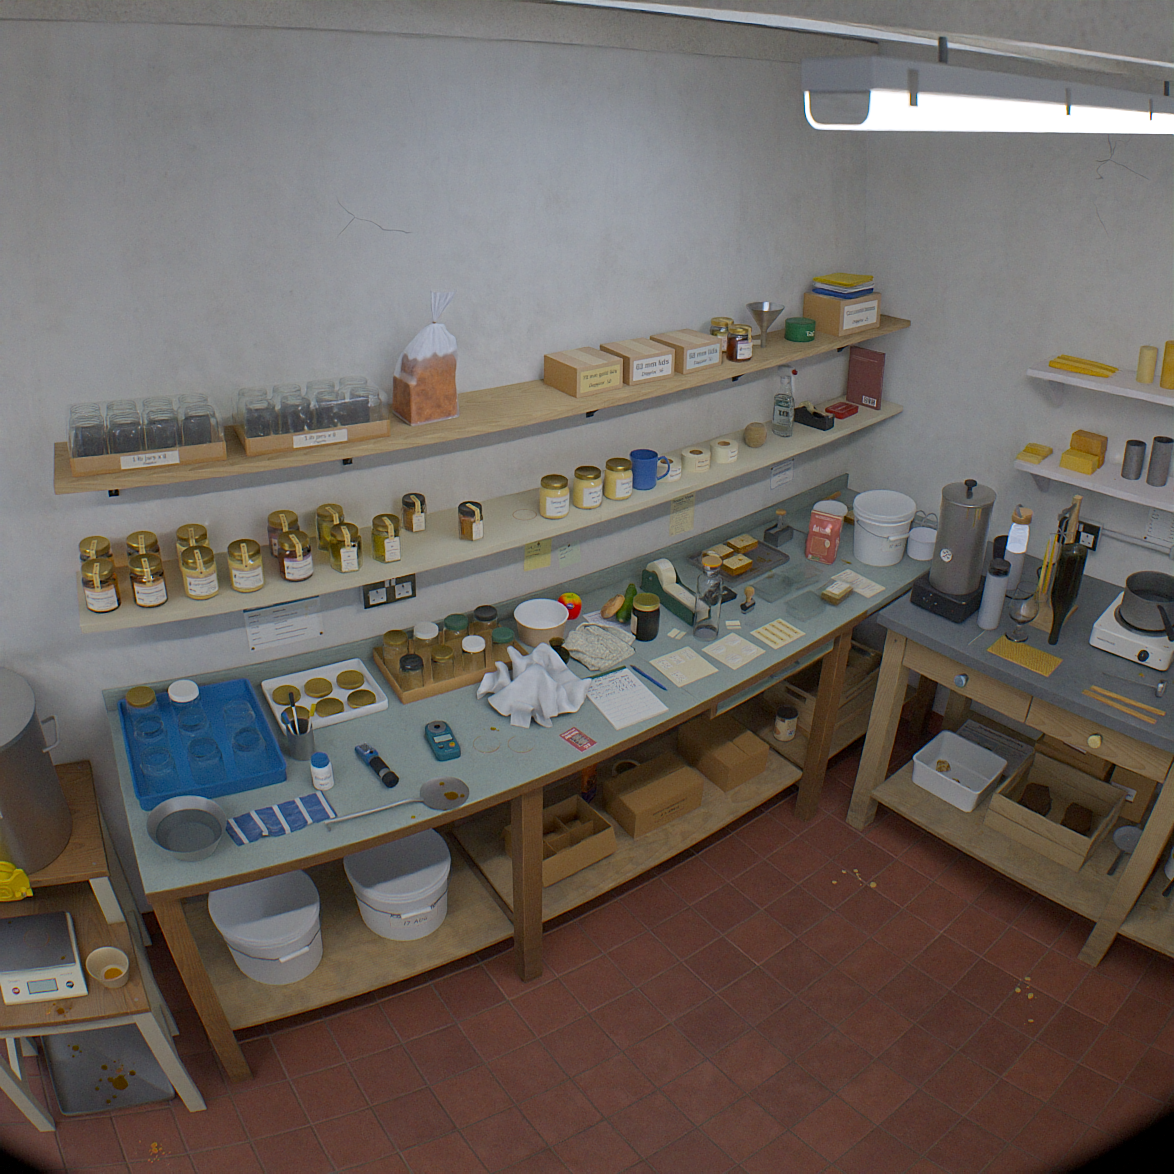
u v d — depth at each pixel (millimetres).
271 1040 1245
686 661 1918
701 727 2317
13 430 1465
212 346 1713
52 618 1485
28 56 1479
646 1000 1465
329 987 1331
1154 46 480
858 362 2814
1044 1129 789
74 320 1544
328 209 1857
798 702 2426
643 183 2353
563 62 2191
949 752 2129
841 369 2912
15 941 989
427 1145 985
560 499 1989
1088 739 1469
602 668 1876
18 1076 815
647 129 2354
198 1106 969
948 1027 1214
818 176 2781
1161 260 1990
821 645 1987
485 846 1898
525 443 2167
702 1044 1302
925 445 2679
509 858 1852
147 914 1519
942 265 2656
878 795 2016
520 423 1879
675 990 1494
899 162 2815
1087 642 1749
